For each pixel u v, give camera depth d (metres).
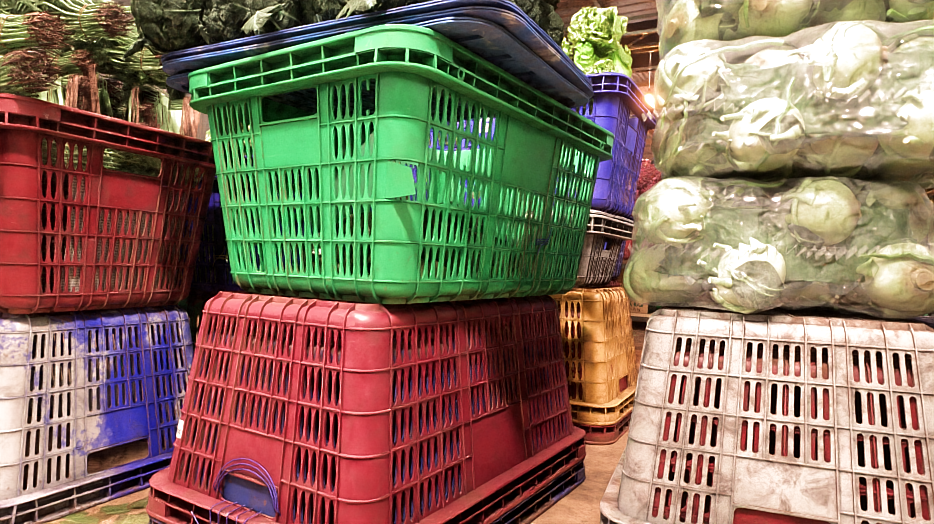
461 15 0.698
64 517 0.976
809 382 0.762
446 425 0.857
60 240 0.978
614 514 0.829
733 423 0.789
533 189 1.015
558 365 1.207
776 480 0.763
